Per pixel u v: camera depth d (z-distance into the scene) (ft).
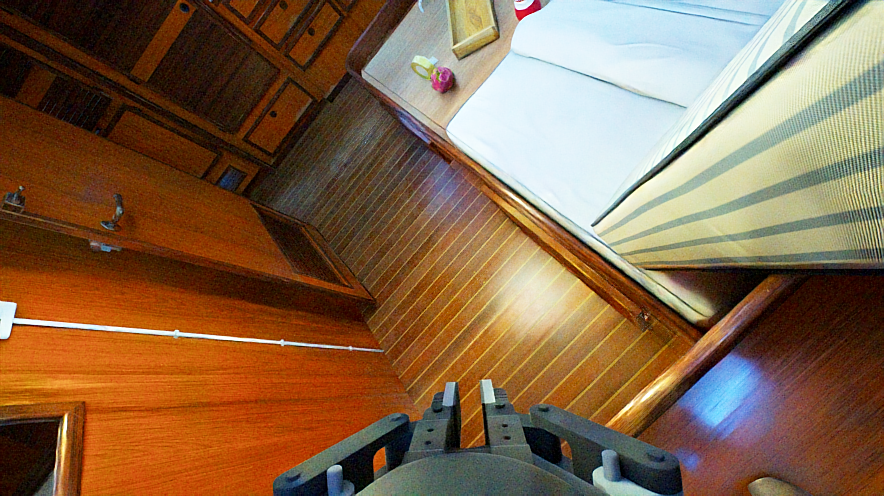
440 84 3.511
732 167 0.556
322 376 3.684
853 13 0.298
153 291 3.043
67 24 5.091
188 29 5.840
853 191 0.416
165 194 3.883
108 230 2.747
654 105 2.144
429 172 5.603
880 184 0.381
